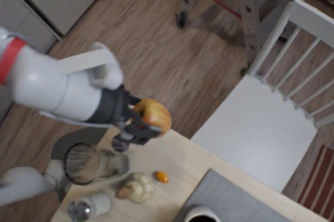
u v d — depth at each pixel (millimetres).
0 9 997
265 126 800
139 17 1557
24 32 1248
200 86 1353
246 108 828
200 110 1313
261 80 833
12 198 403
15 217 1265
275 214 460
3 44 202
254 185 492
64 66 245
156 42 1477
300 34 1366
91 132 1046
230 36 1423
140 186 476
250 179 497
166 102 1353
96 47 279
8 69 207
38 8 1219
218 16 1478
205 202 492
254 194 486
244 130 807
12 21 1118
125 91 383
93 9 1647
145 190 495
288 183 1128
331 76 1256
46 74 220
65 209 531
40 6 1210
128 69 1447
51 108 244
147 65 1437
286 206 466
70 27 1564
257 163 768
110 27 1567
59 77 234
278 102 817
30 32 1293
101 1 1660
